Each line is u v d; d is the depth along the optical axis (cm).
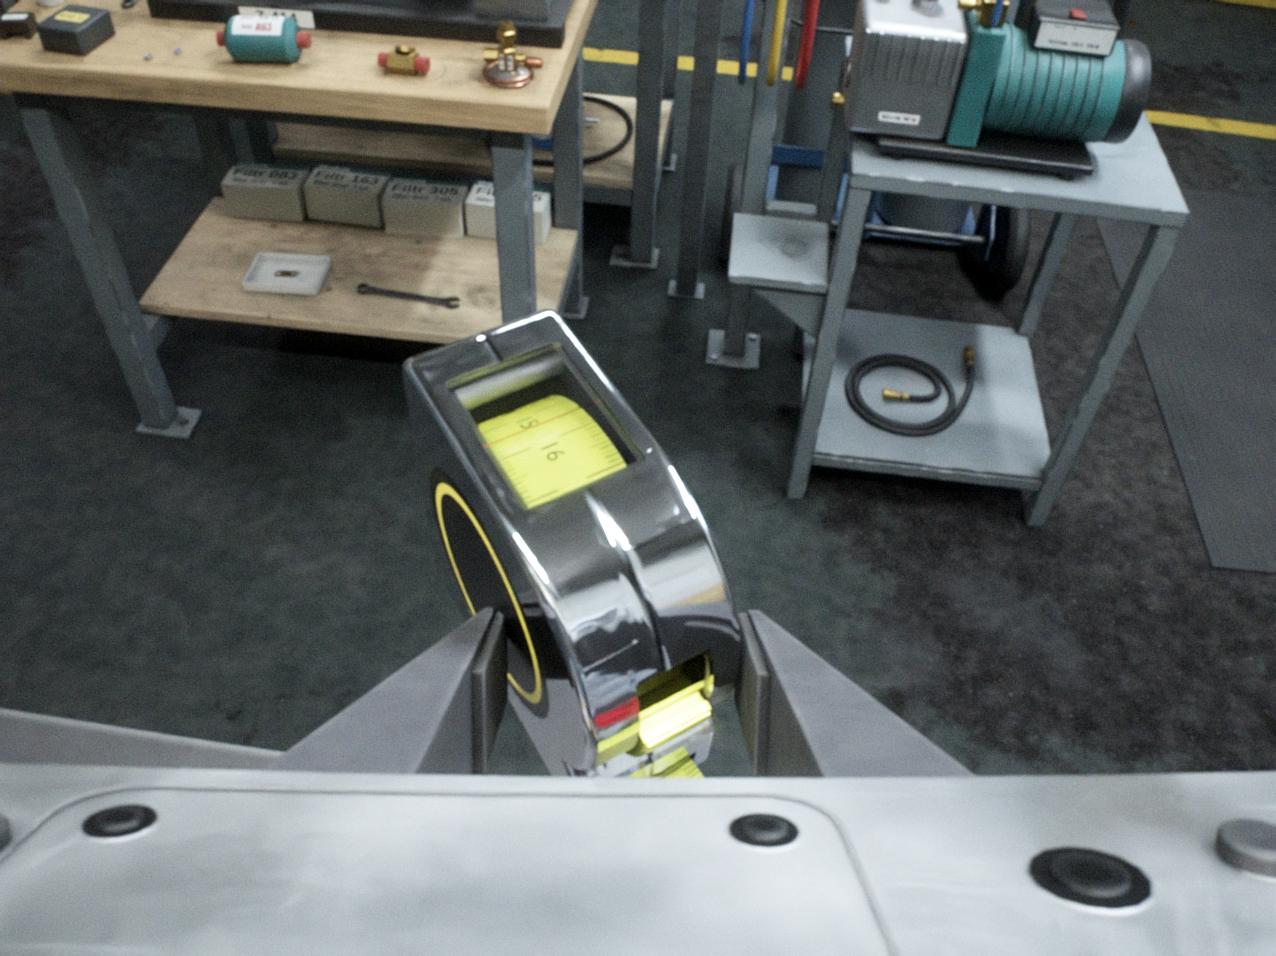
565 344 18.7
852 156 136.2
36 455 177.2
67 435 180.7
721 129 260.7
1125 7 124.1
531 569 16.0
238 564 163.8
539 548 16.1
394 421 186.6
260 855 7.4
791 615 162.3
